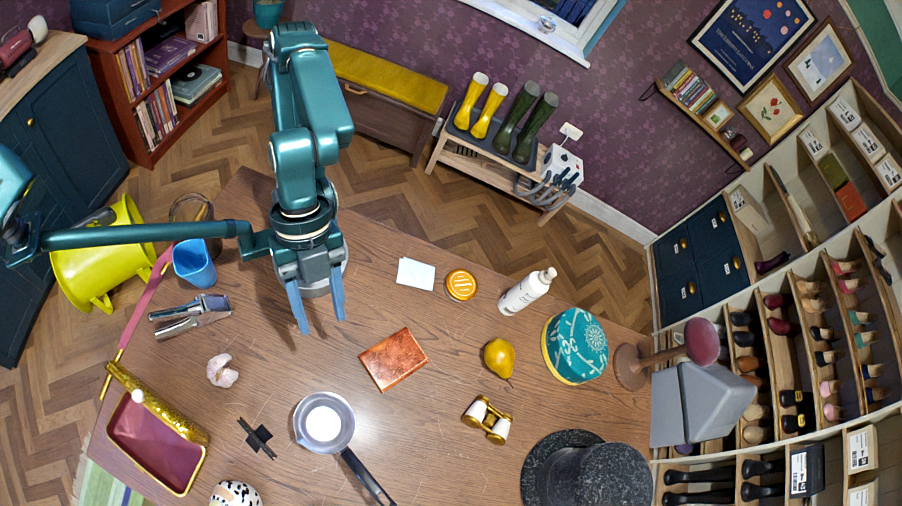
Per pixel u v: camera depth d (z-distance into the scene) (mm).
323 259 349
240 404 482
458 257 787
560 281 2105
